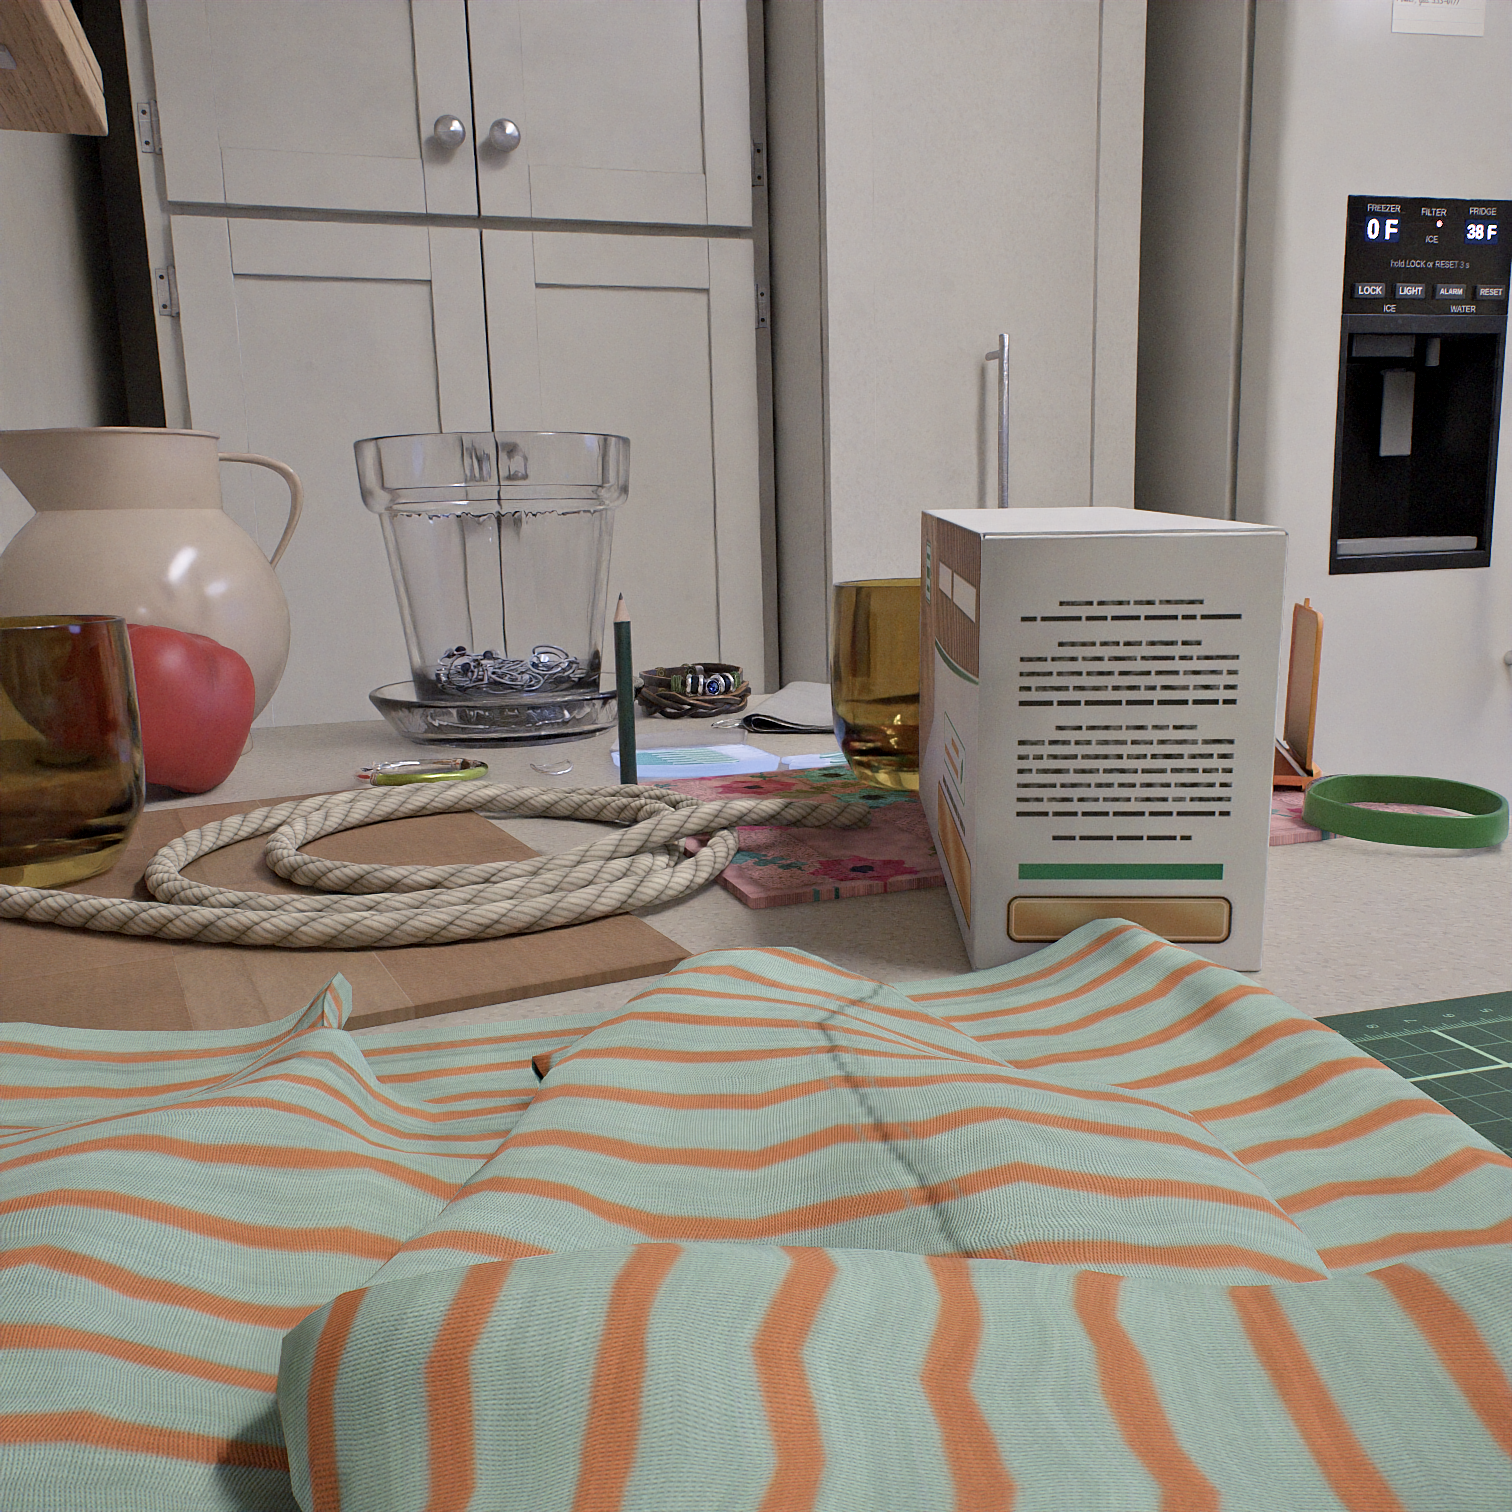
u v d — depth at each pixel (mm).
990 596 333
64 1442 147
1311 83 1490
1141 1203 186
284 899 395
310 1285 192
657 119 1621
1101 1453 121
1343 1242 208
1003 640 335
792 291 1642
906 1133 205
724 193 1649
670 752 670
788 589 1737
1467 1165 226
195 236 1487
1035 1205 185
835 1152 205
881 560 1617
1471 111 1554
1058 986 320
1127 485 1691
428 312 1576
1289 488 1558
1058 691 337
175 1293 181
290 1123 220
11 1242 181
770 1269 141
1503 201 1583
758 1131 215
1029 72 1582
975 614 341
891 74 1534
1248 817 341
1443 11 1523
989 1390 129
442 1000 334
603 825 540
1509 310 1611
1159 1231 180
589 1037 252
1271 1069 262
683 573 1711
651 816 509
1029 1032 296
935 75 1550
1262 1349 137
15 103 630
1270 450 1551
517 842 499
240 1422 159
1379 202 1535
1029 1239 178
